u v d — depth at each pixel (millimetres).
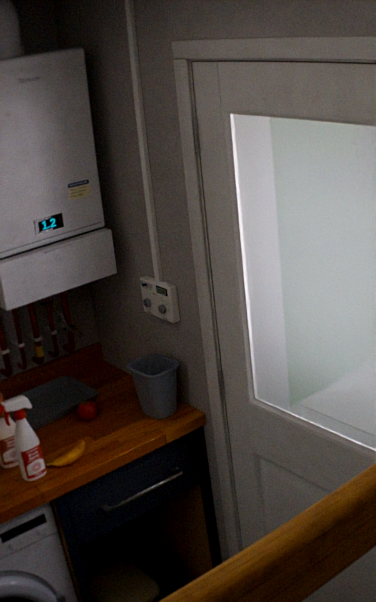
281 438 2208
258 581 259
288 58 1752
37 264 2256
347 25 1611
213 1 1889
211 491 2574
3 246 2197
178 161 2183
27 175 2206
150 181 2302
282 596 270
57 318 2719
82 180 2342
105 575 2777
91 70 2385
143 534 3059
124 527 3082
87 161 2340
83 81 2270
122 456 2253
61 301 2718
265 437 2264
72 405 2479
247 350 2217
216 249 2173
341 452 2033
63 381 2685
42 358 2625
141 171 2333
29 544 2122
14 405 2057
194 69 2021
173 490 2451
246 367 2235
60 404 2555
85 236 2369
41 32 2443
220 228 2133
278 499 2318
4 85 2092
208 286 2235
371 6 1550
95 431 2382
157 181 2286
